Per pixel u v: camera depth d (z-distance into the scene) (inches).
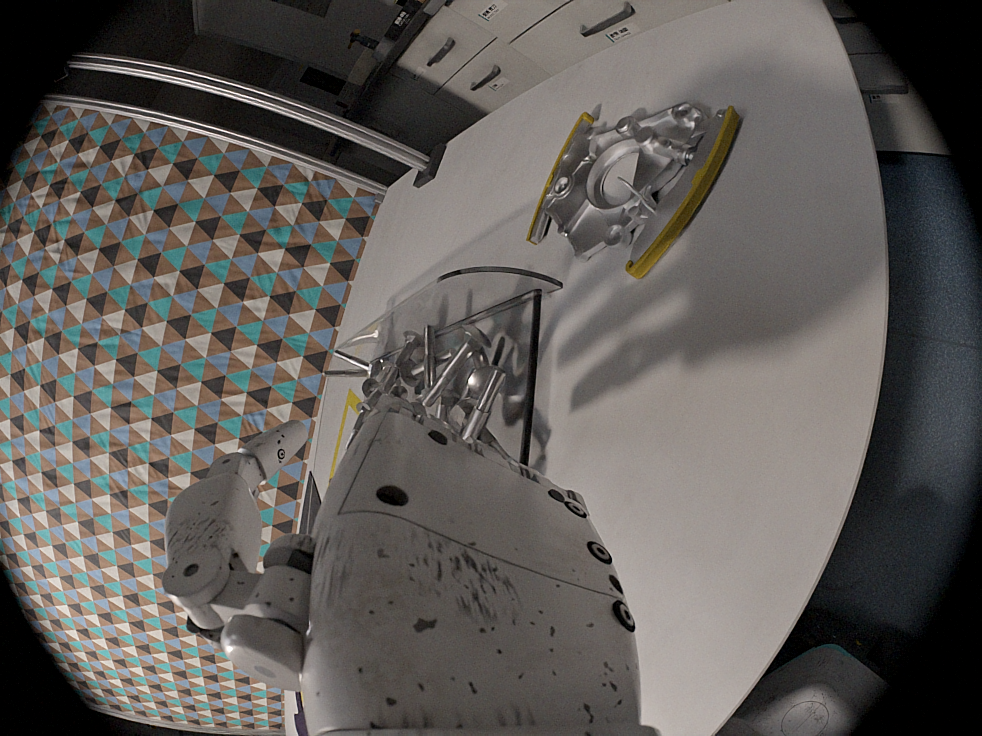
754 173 5.41
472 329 9.78
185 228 21.58
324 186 26.84
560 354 8.96
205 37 87.72
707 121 6.03
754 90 5.29
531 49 23.90
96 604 18.59
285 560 2.37
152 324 21.46
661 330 6.81
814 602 17.92
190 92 93.78
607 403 7.53
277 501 29.06
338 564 1.99
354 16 45.36
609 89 9.25
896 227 16.81
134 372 21.07
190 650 24.56
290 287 27.13
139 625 21.37
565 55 23.59
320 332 29.10
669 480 5.99
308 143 127.59
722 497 5.11
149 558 22.49
